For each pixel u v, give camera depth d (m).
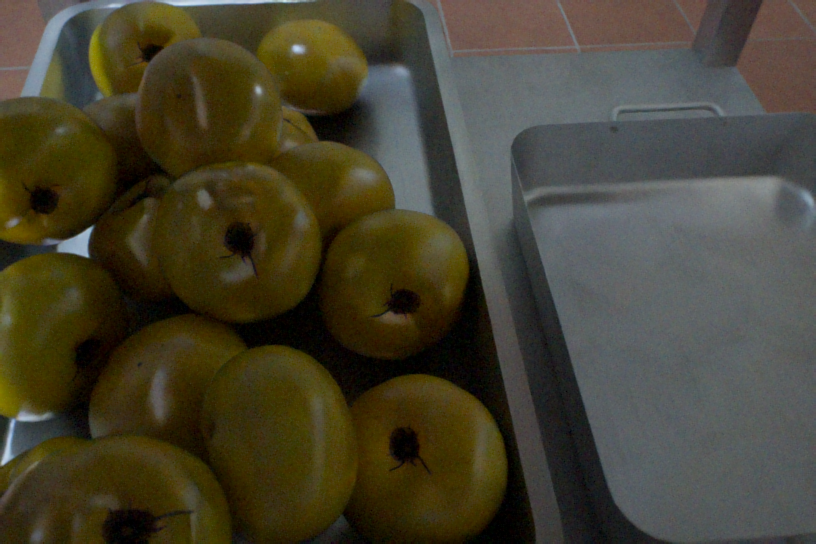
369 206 0.481
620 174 0.662
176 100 0.448
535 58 0.802
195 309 0.429
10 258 0.487
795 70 1.147
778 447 0.508
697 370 0.546
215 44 0.460
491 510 0.368
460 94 0.758
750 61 1.160
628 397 0.530
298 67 0.590
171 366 0.395
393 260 0.436
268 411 0.322
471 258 0.477
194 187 0.413
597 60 0.803
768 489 0.488
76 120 0.438
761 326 0.574
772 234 0.637
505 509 0.400
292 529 0.324
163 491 0.296
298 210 0.424
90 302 0.420
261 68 0.465
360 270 0.437
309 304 0.515
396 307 0.450
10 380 0.395
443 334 0.466
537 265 0.545
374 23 0.672
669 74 0.789
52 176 0.430
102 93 0.606
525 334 0.568
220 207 0.408
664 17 1.236
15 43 1.143
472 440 0.368
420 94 0.650
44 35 0.608
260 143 0.459
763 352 0.558
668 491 0.485
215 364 0.401
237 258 0.415
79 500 0.280
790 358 0.555
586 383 0.537
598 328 0.569
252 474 0.317
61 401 0.416
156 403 0.386
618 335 0.565
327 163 0.469
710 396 0.532
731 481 0.491
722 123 0.637
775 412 0.525
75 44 0.636
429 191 0.589
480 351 0.453
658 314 0.579
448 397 0.386
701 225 0.642
